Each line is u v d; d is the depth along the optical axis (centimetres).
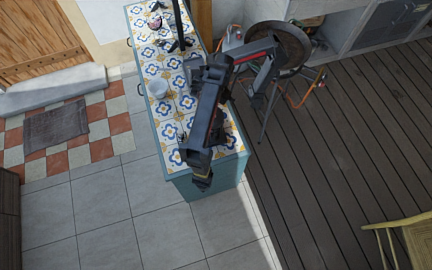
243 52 85.0
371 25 205.9
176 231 174.7
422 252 125.9
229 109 122.6
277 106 218.3
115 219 178.1
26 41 191.1
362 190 185.6
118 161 197.4
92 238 172.3
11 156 199.6
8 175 176.5
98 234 173.5
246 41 143.8
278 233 173.6
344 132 207.1
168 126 118.4
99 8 182.5
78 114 215.9
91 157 198.9
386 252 166.3
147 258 166.9
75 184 189.3
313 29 232.8
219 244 170.8
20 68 210.1
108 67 238.8
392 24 214.5
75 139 206.0
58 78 225.9
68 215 179.1
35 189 187.5
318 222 176.2
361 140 203.8
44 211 180.2
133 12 154.1
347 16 203.8
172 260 166.4
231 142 114.6
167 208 181.6
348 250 167.5
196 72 92.2
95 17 187.9
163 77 130.9
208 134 66.1
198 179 95.7
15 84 223.9
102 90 227.4
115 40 214.1
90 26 193.2
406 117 213.2
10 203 169.8
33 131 209.0
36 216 178.6
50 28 189.2
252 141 204.1
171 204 182.9
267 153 199.5
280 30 150.6
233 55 85.9
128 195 185.7
